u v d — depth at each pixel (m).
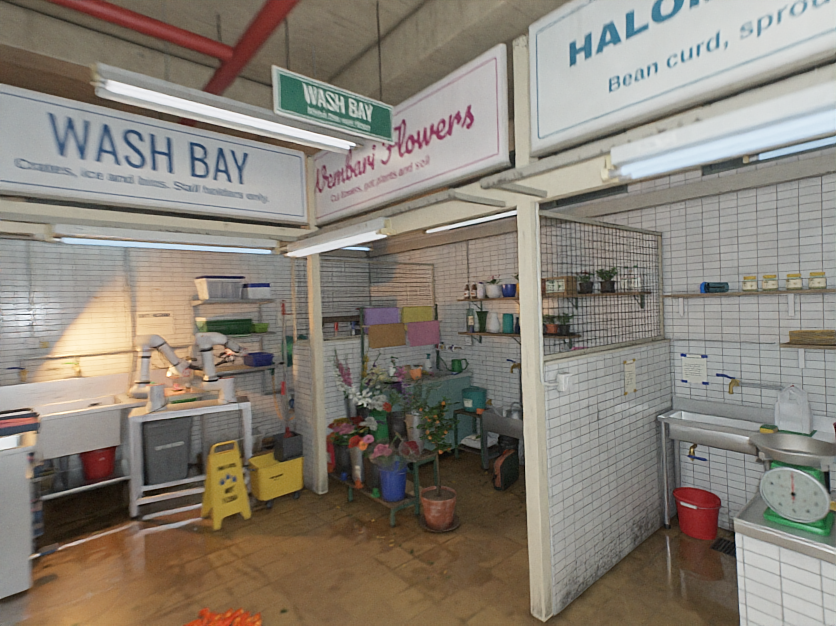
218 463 3.443
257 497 3.650
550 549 2.326
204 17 2.742
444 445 3.250
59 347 4.108
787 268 2.833
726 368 3.090
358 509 3.572
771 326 2.901
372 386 4.330
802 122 1.126
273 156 3.610
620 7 1.854
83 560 3.029
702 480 3.228
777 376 2.888
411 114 2.865
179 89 2.495
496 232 4.457
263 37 2.236
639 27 1.800
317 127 2.987
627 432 2.884
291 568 2.811
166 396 3.831
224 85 2.694
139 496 3.734
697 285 3.202
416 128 2.833
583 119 1.985
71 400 4.142
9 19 2.604
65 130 2.773
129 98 2.455
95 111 2.869
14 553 2.683
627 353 2.901
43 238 2.723
